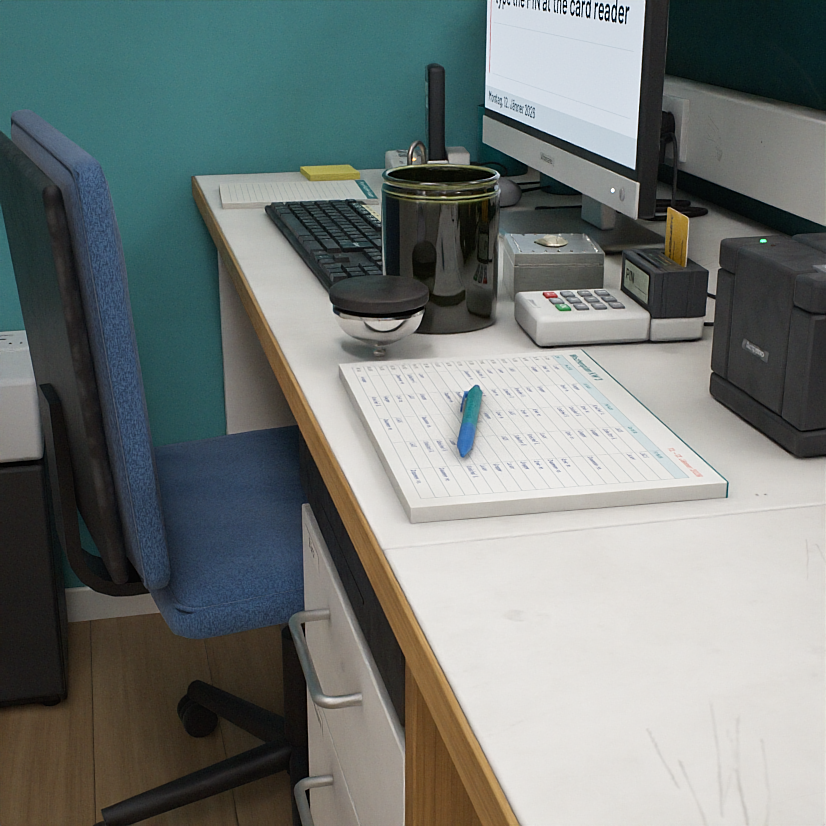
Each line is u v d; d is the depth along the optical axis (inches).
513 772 22.69
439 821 33.98
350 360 44.64
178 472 63.01
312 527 47.67
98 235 46.06
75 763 72.26
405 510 32.81
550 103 60.80
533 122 63.32
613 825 21.35
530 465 34.70
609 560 30.41
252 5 77.14
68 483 55.94
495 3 67.66
